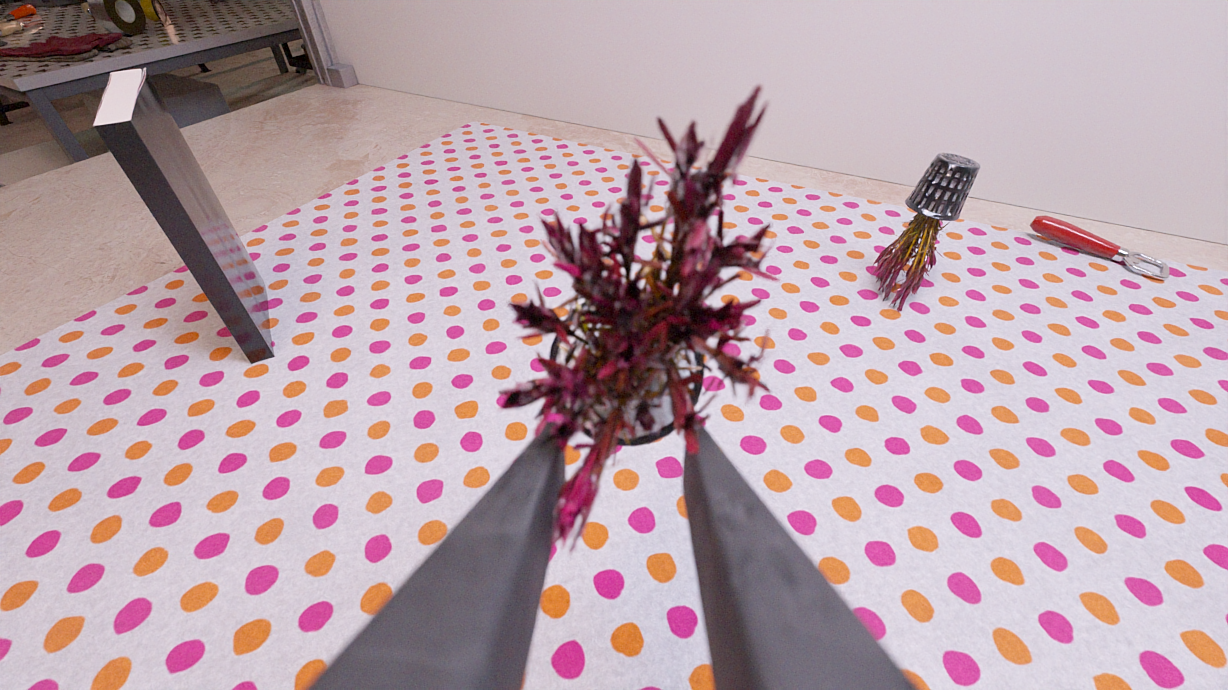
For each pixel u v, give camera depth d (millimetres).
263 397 449
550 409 98
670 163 800
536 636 308
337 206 702
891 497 375
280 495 378
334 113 979
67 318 534
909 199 505
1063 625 312
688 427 99
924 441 412
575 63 865
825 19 675
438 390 454
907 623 313
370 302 546
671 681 291
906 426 423
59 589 329
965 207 701
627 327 98
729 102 792
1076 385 456
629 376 125
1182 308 534
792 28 697
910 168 734
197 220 407
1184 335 504
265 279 577
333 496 378
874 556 343
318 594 327
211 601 324
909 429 421
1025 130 651
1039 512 366
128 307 541
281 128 923
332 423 427
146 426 426
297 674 294
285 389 455
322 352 490
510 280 574
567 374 92
